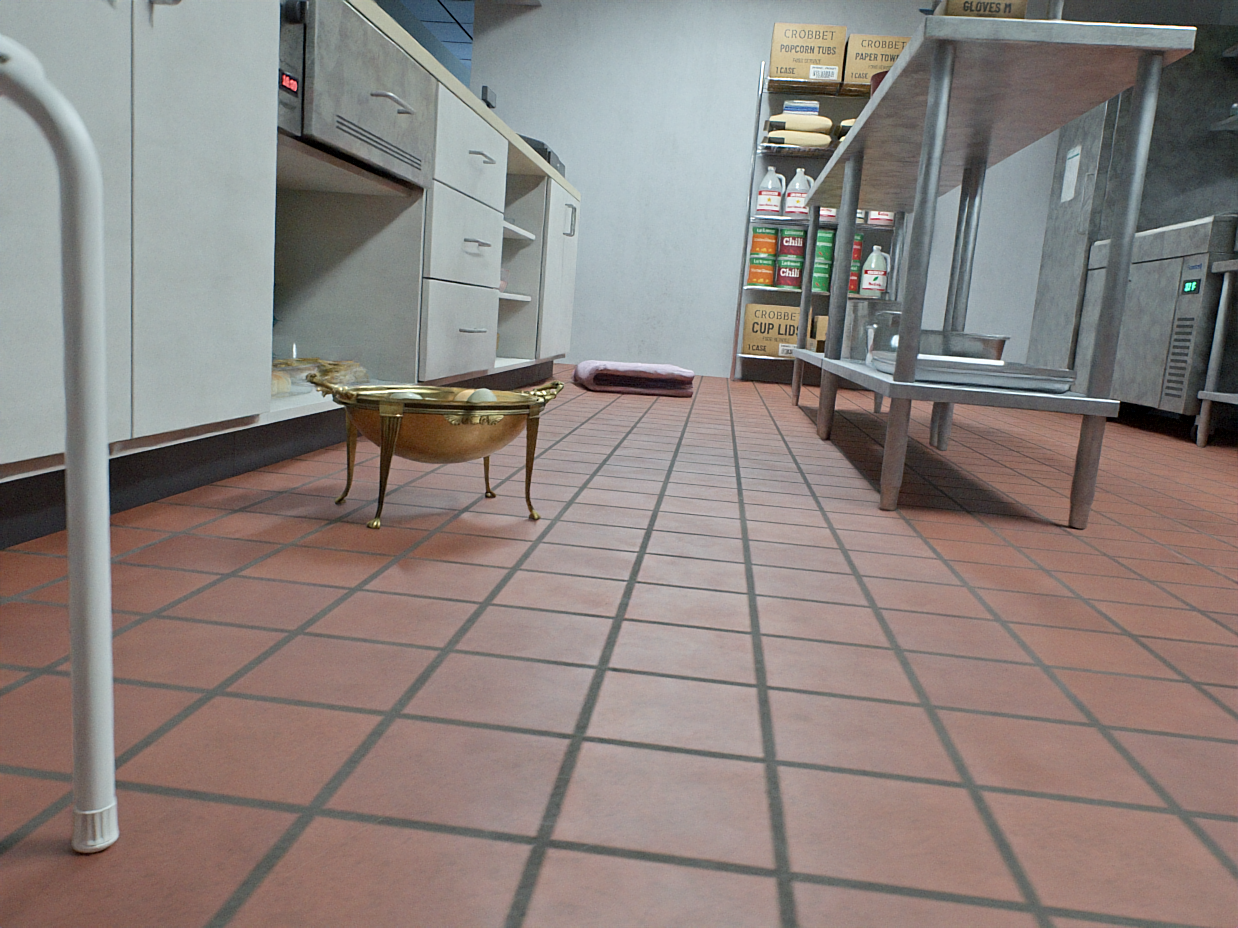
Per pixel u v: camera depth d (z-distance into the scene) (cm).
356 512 145.2
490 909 52.4
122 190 114.7
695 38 561.7
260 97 145.4
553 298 412.9
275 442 179.1
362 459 192.2
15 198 97.7
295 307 240.5
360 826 59.6
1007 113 214.6
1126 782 74.3
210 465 156.4
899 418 178.4
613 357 594.4
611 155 576.7
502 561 124.0
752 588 120.7
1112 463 291.0
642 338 590.7
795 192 538.3
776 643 100.4
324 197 235.6
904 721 82.7
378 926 50.3
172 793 61.7
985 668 97.8
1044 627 113.9
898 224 396.4
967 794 70.2
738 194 571.8
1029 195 553.9
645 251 582.8
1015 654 103.1
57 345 106.0
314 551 121.6
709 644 98.4
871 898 56.3
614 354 594.0
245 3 138.6
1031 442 335.7
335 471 177.0
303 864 55.2
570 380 444.4
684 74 565.3
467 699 80.0
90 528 52.0
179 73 124.0
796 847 61.2
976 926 54.4
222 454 159.9
